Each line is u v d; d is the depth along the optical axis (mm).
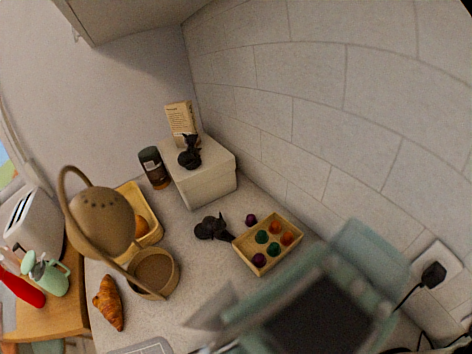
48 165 467
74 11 122
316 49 192
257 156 484
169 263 380
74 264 369
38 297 233
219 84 477
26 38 187
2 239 374
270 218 433
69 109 437
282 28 215
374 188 210
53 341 285
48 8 176
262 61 298
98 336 229
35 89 318
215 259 384
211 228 423
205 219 435
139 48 468
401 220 173
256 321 96
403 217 169
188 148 485
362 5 92
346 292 98
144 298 306
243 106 431
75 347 630
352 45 143
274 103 333
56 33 263
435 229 114
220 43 371
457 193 77
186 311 293
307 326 88
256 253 352
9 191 396
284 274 134
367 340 60
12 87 244
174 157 531
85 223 176
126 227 219
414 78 93
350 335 70
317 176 318
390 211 190
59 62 331
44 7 161
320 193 328
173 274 329
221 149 522
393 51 100
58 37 277
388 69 119
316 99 243
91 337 687
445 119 75
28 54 230
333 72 192
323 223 351
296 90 269
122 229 211
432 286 92
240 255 369
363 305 91
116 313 261
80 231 153
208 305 161
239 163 603
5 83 212
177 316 285
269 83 315
